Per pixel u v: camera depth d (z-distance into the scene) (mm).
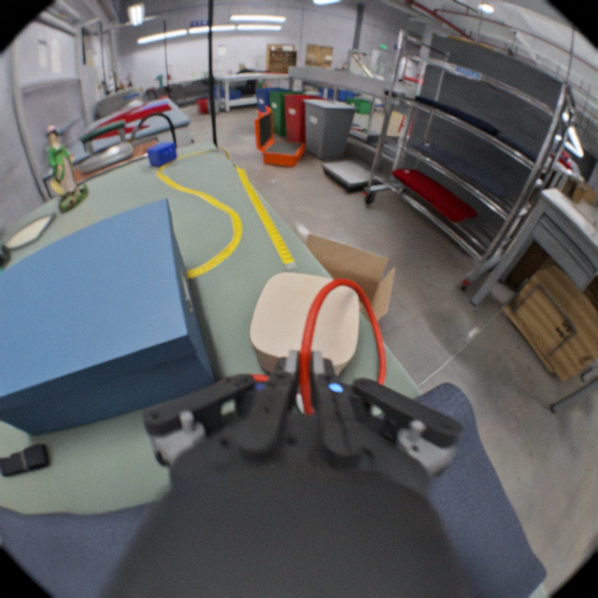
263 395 98
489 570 99
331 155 2542
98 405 181
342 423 77
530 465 769
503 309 1373
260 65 5224
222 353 273
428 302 1396
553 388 1038
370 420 118
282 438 80
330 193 2063
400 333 1253
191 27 3418
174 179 523
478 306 1410
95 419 198
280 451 72
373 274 1191
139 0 1942
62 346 141
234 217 428
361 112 4668
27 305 156
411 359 1164
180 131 965
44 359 130
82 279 182
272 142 2499
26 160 549
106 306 168
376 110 5447
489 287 1257
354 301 259
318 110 2111
